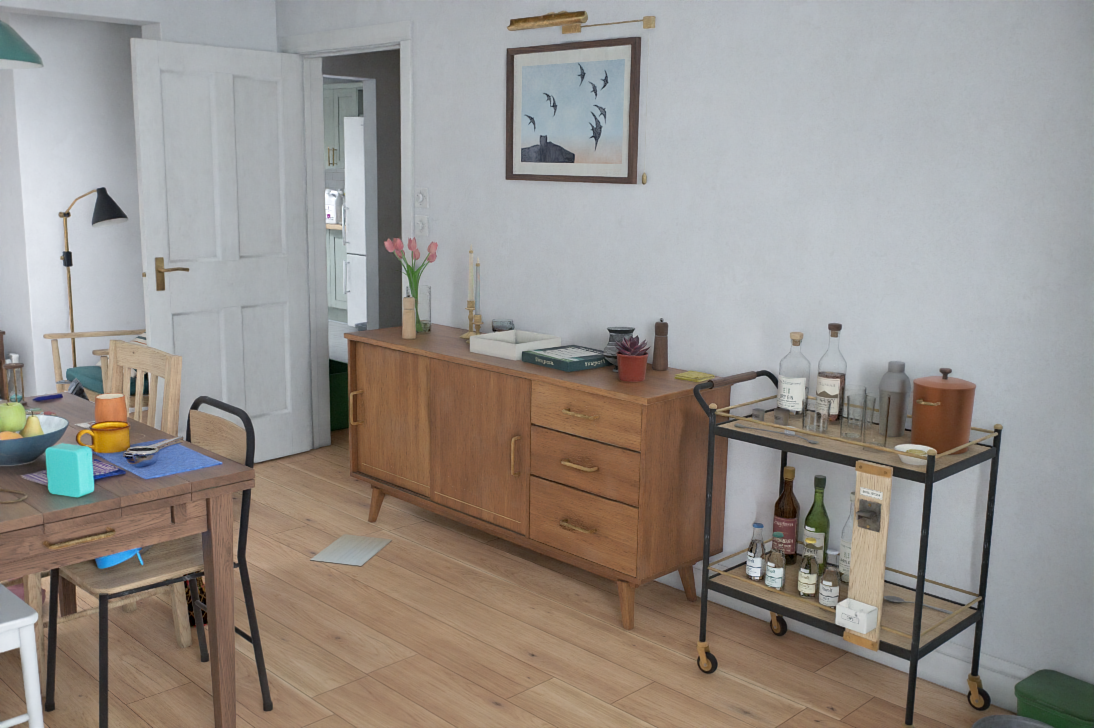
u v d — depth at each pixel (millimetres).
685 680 3174
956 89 2941
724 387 3561
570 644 3398
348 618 3564
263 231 5194
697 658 3316
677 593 3814
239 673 3173
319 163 5411
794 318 3395
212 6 5069
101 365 5222
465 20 4322
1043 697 2691
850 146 3187
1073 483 2845
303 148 5334
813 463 3408
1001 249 2906
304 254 5373
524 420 3697
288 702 3009
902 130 3066
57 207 5907
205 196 4936
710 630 3516
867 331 3219
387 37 4665
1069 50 2724
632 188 3805
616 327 3702
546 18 3835
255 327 5233
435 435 4065
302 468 5270
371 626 3505
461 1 4326
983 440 2831
